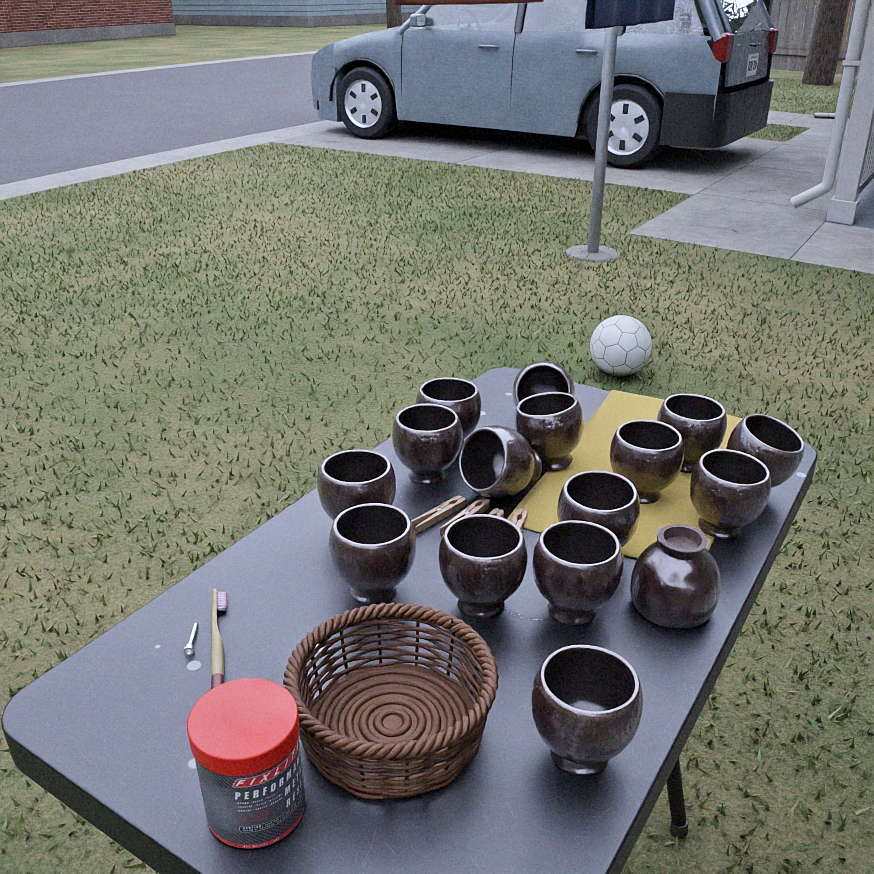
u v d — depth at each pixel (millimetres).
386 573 806
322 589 865
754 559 912
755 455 969
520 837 612
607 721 612
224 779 567
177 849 601
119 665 766
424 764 618
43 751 677
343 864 592
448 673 744
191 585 869
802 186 6107
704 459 944
